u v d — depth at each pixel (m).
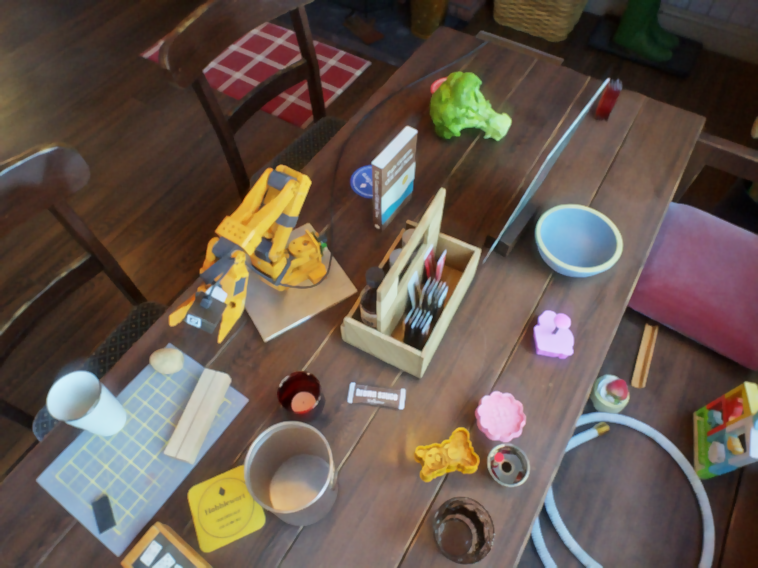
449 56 1.317
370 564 0.712
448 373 0.860
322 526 0.737
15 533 0.732
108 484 0.765
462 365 0.868
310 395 0.819
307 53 1.443
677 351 1.197
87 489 0.761
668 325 1.190
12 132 2.250
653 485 1.040
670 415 1.117
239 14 1.247
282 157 1.488
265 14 1.300
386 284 0.712
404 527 0.736
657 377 1.163
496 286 0.951
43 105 2.344
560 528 0.981
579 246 0.982
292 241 0.901
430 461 0.729
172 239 1.942
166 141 2.220
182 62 1.142
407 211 1.046
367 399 0.830
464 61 1.306
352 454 0.790
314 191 1.074
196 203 2.035
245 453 0.791
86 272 1.116
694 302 1.149
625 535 0.992
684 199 2.045
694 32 2.540
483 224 1.028
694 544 0.984
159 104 2.348
